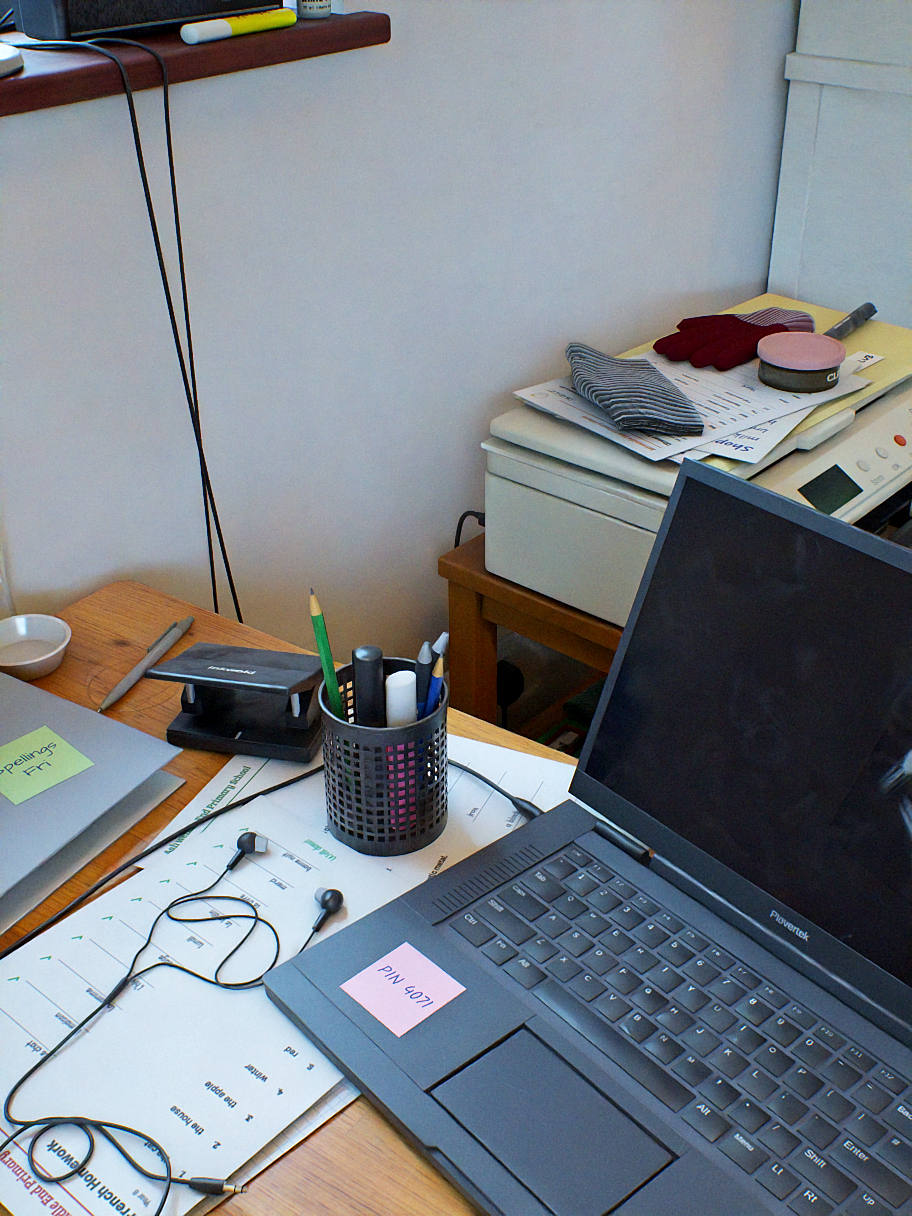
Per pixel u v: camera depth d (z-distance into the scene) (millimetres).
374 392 1443
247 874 877
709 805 838
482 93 1414
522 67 1446
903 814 751
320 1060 750
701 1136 696
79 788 914
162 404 1238
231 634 1133
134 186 1140
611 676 891
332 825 907
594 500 1333
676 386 1439
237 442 1322
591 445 1343
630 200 1671
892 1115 705
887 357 1521
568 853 876
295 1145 710
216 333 1257
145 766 935
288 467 1385
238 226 1235
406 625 1620
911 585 749
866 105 1768
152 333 1204
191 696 996
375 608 1566
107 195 1124
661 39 1610
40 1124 707
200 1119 717
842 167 1821
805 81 1786
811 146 1832
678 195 1745
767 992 776
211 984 797
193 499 1304
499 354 1580
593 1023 757
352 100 1286
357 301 1379
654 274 1764
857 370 1485
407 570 1586
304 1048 757
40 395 1140
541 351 1638
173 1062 748
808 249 1899
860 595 770
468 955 803
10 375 1112
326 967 792
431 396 1515
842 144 1809
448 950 804
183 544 1314
